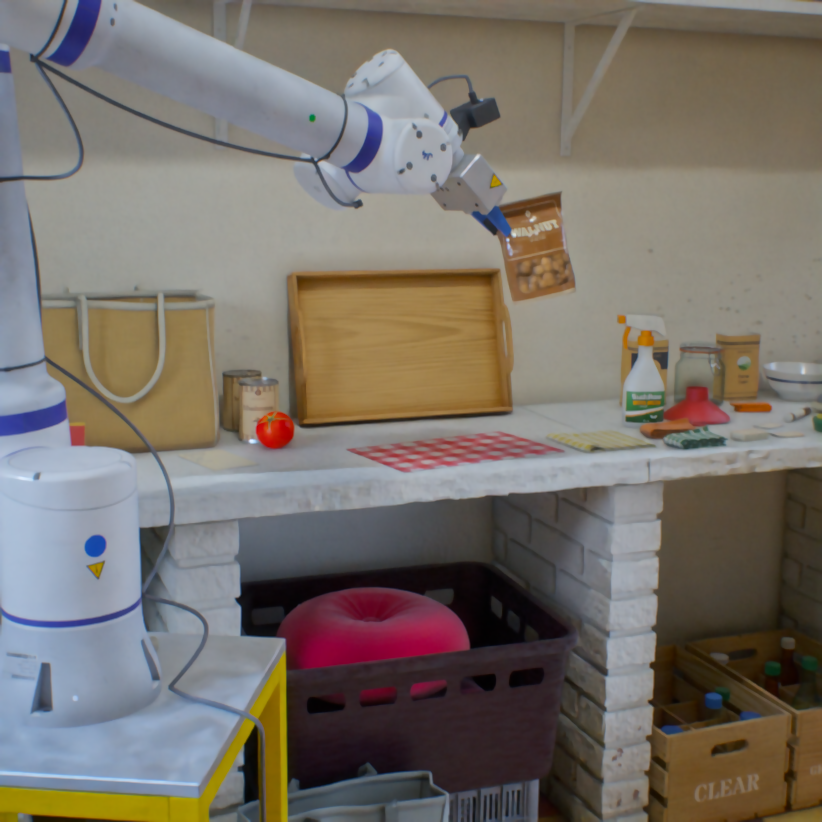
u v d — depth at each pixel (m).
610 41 2.452
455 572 2.602
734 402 2.674
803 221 2.916
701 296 2.851
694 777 2.434
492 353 2.627
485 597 2.592
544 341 2.724
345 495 2.017
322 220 2.494
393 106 1.790
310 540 2.606
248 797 2.404
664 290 2.812
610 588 2.277
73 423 2.078
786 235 2.906
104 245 2.349
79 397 2.138
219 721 1.412
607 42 2.652
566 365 2.755
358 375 2.517
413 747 2.143
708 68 2.752
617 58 2.667
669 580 2.957
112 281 2.366
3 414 1.500
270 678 1.591
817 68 2.855
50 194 2.298
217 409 2.252
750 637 2.940
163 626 2.132
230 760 1.397
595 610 2.330
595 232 2.722
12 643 1.412
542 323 2.715
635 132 2.714
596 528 2.309
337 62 2.448
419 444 2.296
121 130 2.323
